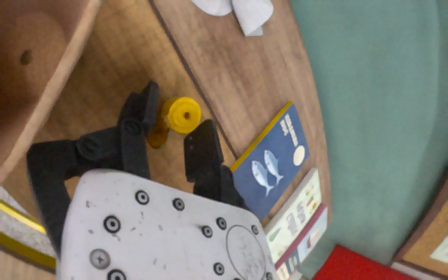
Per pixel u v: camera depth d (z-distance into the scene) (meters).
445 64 0.116
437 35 0.106
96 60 0.104
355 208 0.424
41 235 0.554
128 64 0.119
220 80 0.169
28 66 0.071
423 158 0.208
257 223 0.103
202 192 0.126
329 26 0.213
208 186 0.124
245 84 0.188
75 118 0.103
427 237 0.247
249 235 0.088
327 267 0.574
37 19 0.065
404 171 0.252
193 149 0.140
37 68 0.076
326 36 0.227
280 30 0.204
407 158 0.235
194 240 0.061
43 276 0.155
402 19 0.131
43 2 0.057
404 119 0.208
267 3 0.147
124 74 0.119
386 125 0.240
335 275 0.535
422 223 0.238
